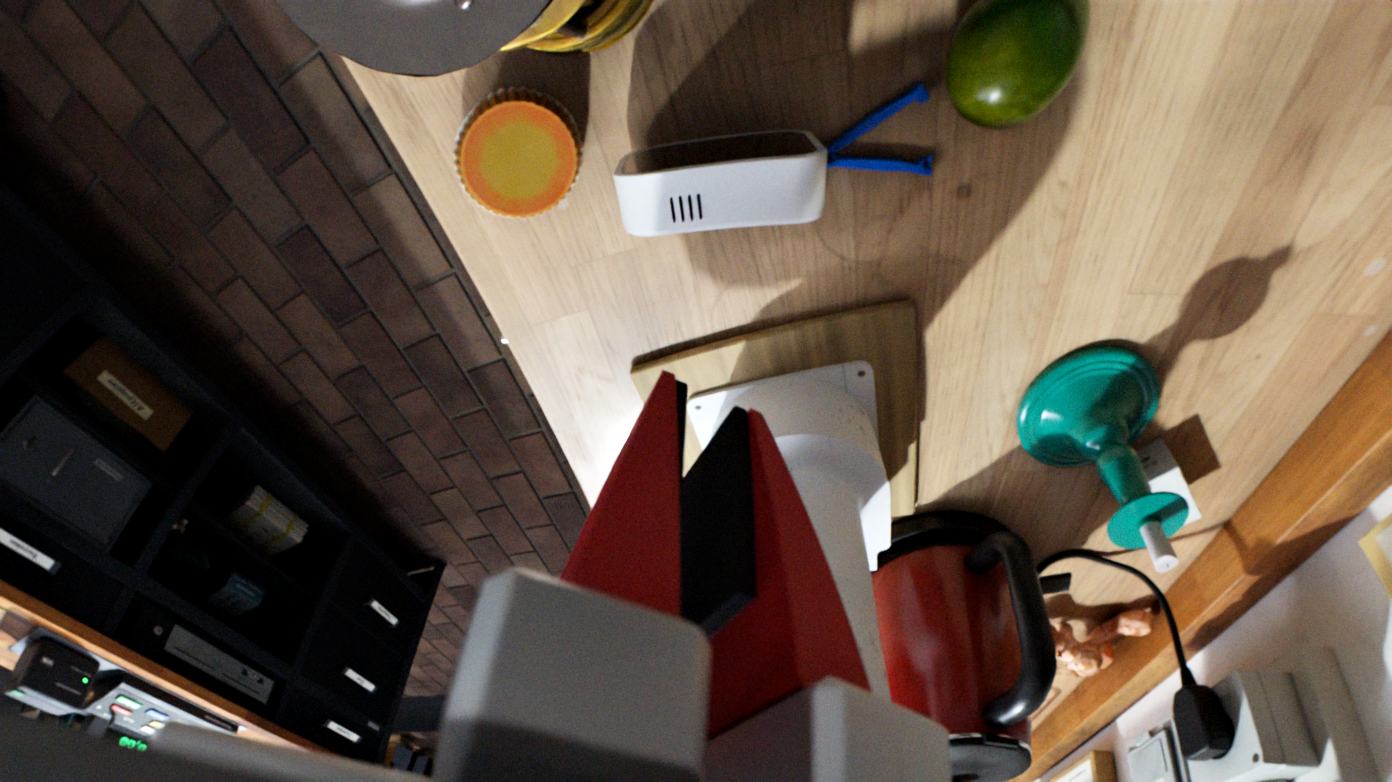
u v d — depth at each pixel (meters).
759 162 0.127
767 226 0.192
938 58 0.095
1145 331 0.164
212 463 1.008
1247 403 0.165
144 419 0.890
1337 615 0.180
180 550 1.192
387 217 0.707
